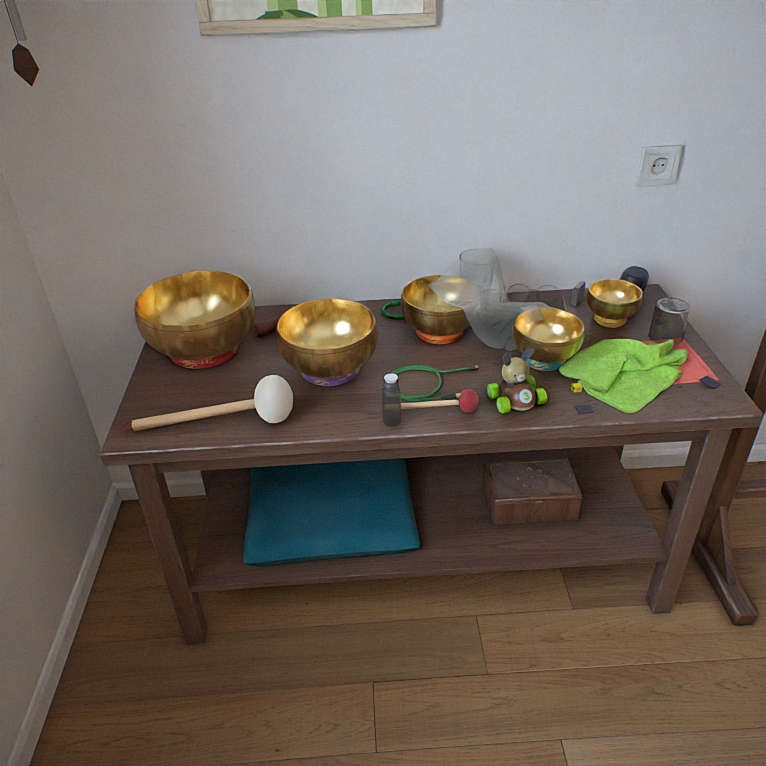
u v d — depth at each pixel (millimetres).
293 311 1428
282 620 1682
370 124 1463
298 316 1446
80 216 1543
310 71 1397
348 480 1691
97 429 1888
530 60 1410
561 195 1578
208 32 1330
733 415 1284
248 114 1438
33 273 1590
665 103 1475
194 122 1441
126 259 1608
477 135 1489
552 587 1736
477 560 1559
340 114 1448
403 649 1610
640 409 1306
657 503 1955
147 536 1911
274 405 1248
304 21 1328
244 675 1571
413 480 1769
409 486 1752
